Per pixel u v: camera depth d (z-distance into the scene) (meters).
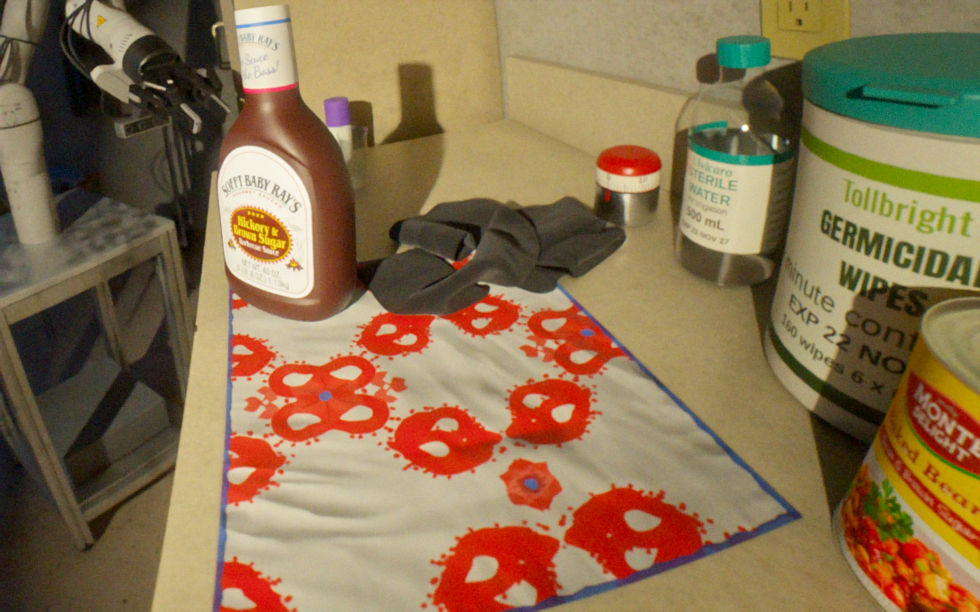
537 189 0.402
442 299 0.275
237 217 0.347
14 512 0.870
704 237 0.190
